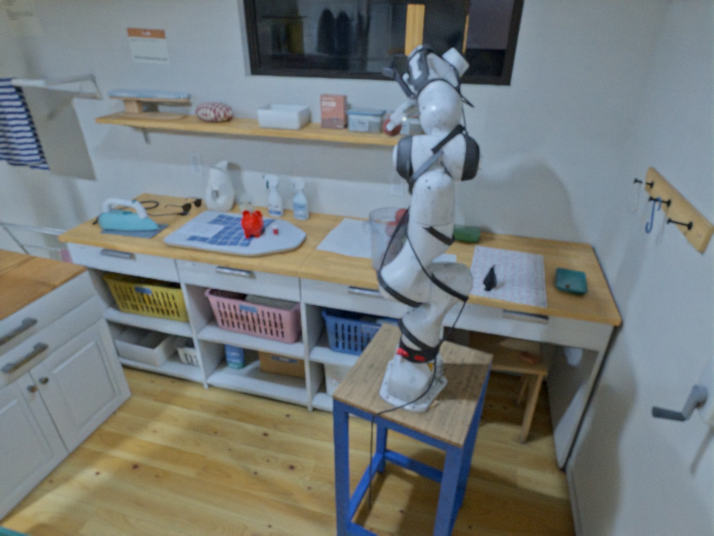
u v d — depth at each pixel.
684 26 1.393
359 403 1.260
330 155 2.155
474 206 2.086
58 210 2.820
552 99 1.789
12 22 2.268
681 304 1.171
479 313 1.686
